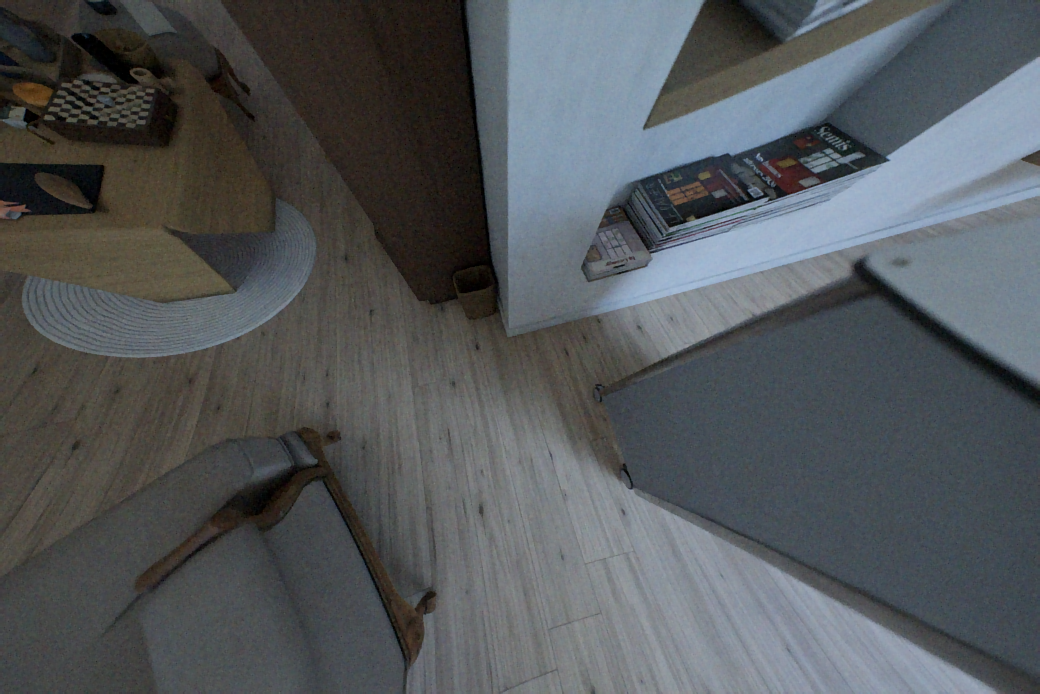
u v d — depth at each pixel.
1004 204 1.329
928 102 0.764
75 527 1.070
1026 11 0.696
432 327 1.296
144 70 1.383
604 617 0.858
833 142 0.841
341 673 0.550
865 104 0.829
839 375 0.343
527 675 0.827
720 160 0.825
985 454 0.288
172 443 1.152
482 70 0.508
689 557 0.902
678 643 0.839
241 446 0.726
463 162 0.723
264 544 0.550
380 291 1.402
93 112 1.274
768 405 0.417
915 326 0.296
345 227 1.601
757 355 0.415
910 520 0.335
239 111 2.032
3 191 1.162
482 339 1.253
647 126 0.488
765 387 0.415
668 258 0.958
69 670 0.559
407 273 1.065
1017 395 0.270
